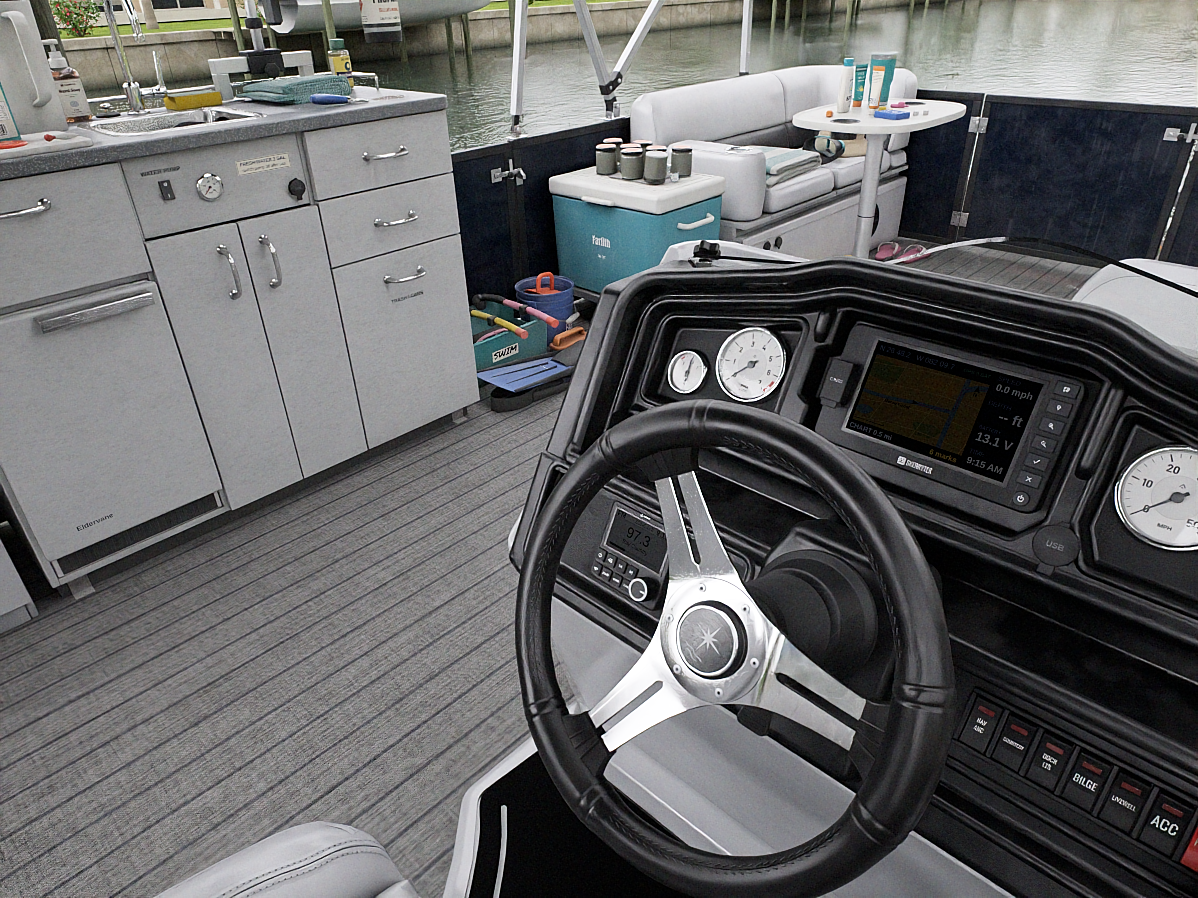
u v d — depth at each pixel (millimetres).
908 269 734
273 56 1994
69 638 1629
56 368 1513
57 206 1437
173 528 1822
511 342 2595
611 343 950
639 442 597
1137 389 639
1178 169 2963
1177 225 3032
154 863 1199
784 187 2978
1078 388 685
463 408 2394
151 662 1562
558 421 985
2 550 1579
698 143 2944
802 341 841
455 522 1935
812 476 511
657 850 568
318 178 1770
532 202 2869
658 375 976
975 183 3483
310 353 1902
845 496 495
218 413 1787
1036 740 639
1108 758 608
